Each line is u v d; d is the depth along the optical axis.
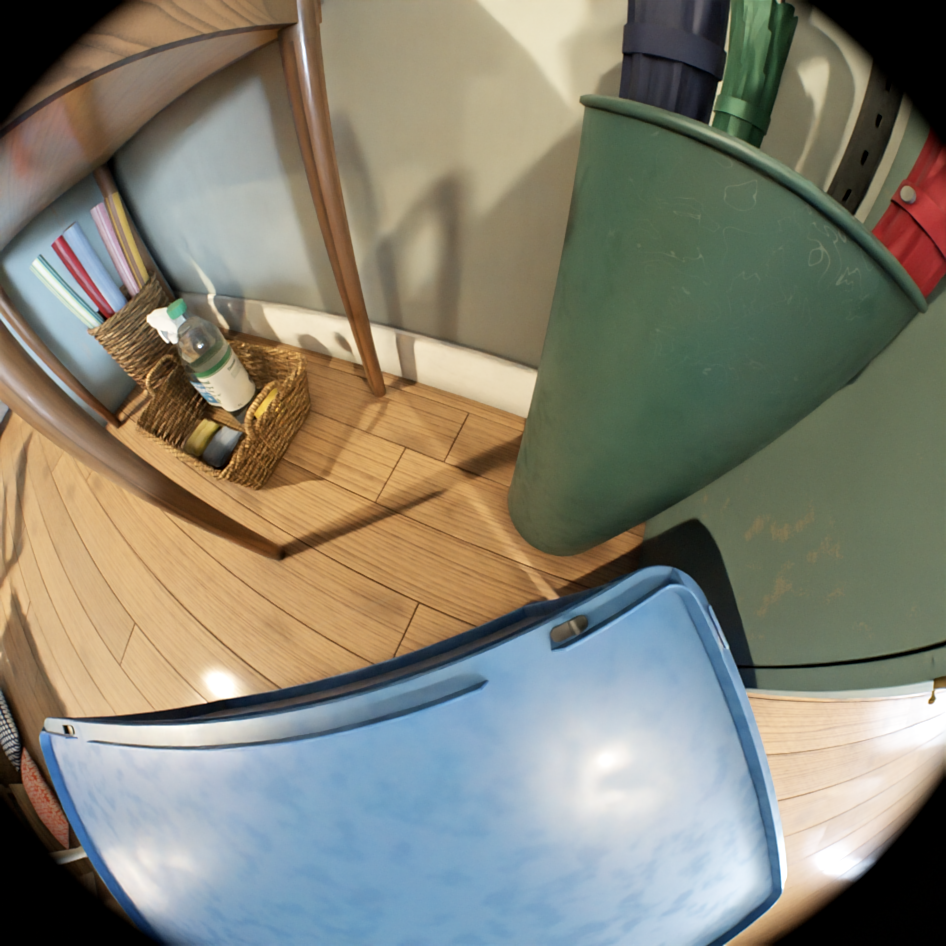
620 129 0.077
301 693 0.358
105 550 0.432
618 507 0.263
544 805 0.104
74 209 0.239
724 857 0.059
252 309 0.625
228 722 0.116
